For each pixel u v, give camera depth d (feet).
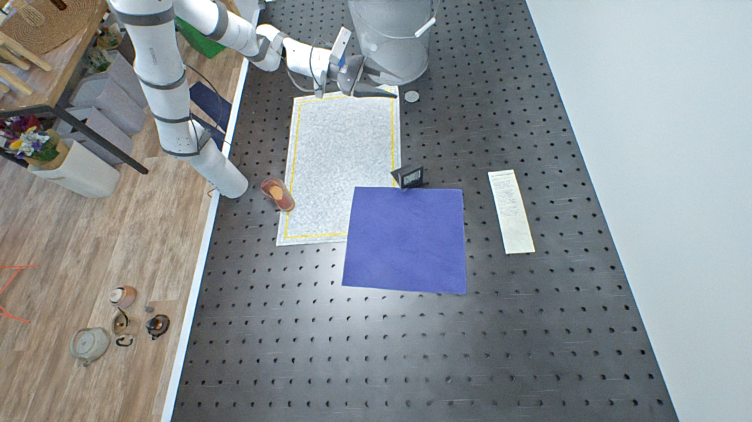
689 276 2.129
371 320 2.952
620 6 2.575
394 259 3.159
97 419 5.825
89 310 6.802
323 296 3.117
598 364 2.543
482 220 3.200
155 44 2.003
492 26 4.357
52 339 6.645
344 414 2.663
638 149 2.506
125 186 8.163
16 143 6.687
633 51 2.472
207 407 2.848
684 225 2.135
